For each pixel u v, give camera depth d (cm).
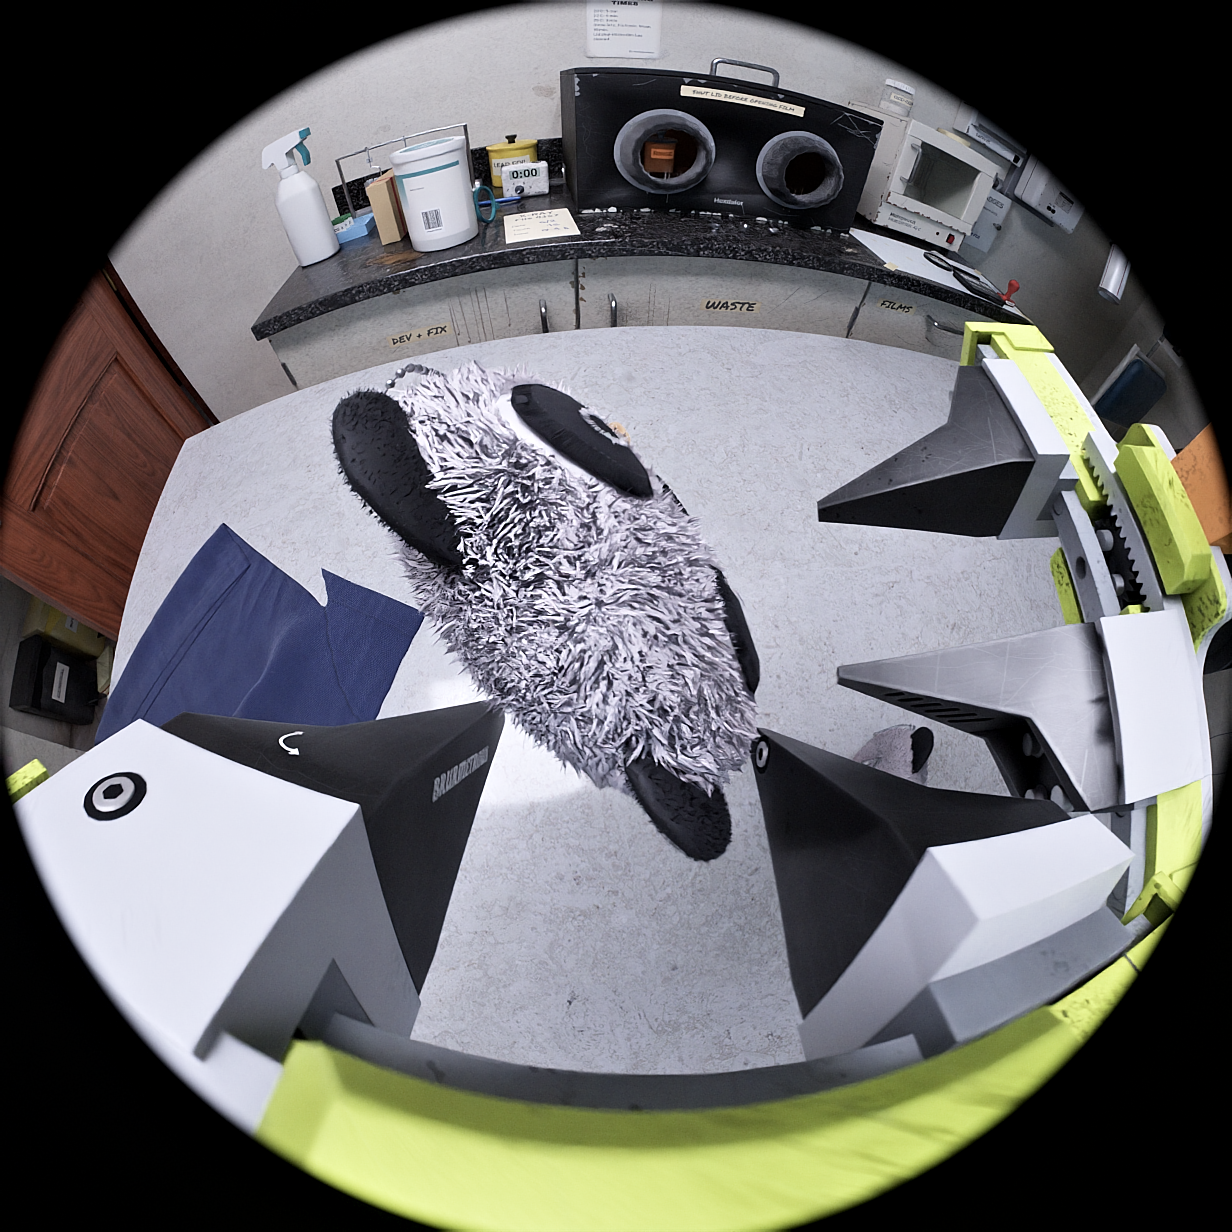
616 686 6.8
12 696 59.5
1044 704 6.0
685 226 50.5
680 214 53.0
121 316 49.1
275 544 39.7
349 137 44.5
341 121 39.8
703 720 7.8
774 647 36.5
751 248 49.3
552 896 29.2
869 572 39.5
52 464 38.3
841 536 40.9
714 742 8.2
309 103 32.0
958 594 39.0
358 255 49.7
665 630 6.9
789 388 48.9
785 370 50.3
